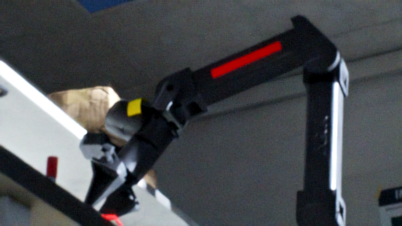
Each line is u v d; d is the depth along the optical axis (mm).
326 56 1432
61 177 1830
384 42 4047
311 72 1444
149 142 1491
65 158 1757
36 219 955
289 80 4244
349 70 4133
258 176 4137
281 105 4256
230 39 3999
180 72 1524
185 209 4220
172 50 4064
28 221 920
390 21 3902
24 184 891
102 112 1913
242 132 4279
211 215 4148
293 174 4067
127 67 4178
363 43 4050
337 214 1329
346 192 3922
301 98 4227
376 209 3830
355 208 3871
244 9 3803
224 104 4336
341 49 4088
